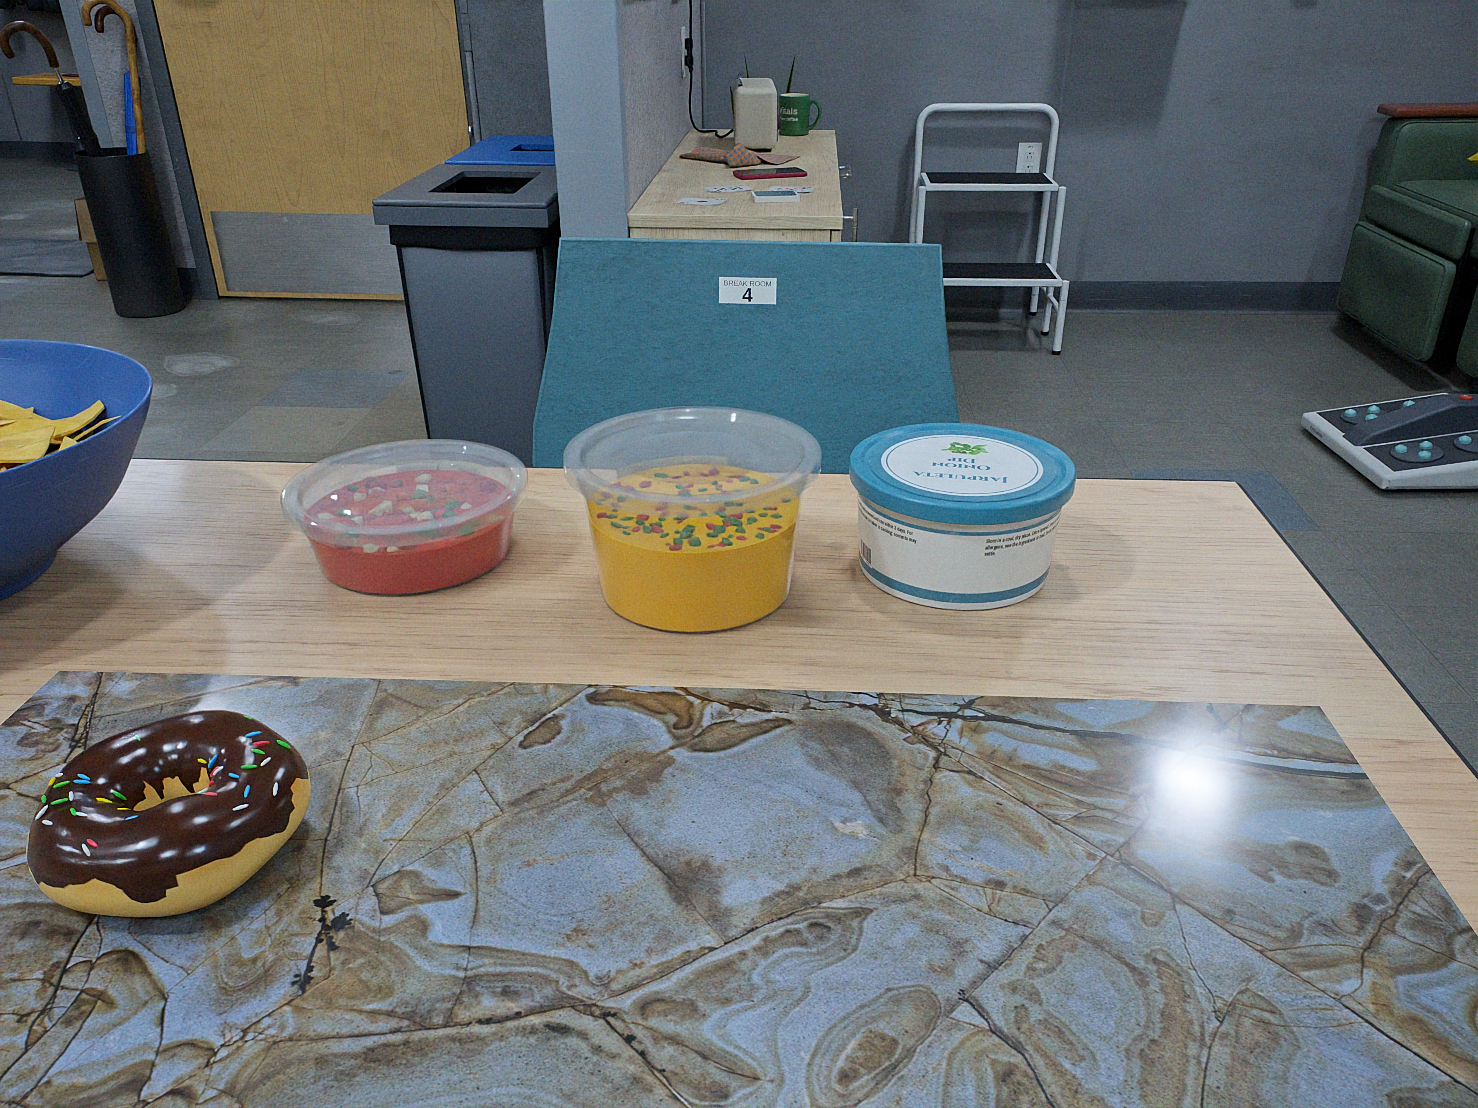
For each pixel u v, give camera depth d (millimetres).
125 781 400
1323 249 3662
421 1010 347
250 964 363
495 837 414
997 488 549
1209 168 3570
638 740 465
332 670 514
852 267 1003
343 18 3499
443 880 395
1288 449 2727
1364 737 471
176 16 3523
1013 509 530
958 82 3494
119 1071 329
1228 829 418
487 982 356
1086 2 3382
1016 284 3289
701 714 481
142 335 3541
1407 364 3287
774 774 446
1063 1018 344
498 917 380
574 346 1037
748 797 433
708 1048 334
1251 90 3466
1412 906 385
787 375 1034
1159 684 504
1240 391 3092
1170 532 638
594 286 1023
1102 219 3652
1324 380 3168
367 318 3722
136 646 533
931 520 534
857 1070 328
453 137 3635
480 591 578
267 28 3523
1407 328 3098
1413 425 2591
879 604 567
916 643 534
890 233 3704
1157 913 382
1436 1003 350
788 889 391
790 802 431
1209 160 3559
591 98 2059
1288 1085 325
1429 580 2155
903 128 3560
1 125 6340
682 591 526
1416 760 457
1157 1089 323
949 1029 340
